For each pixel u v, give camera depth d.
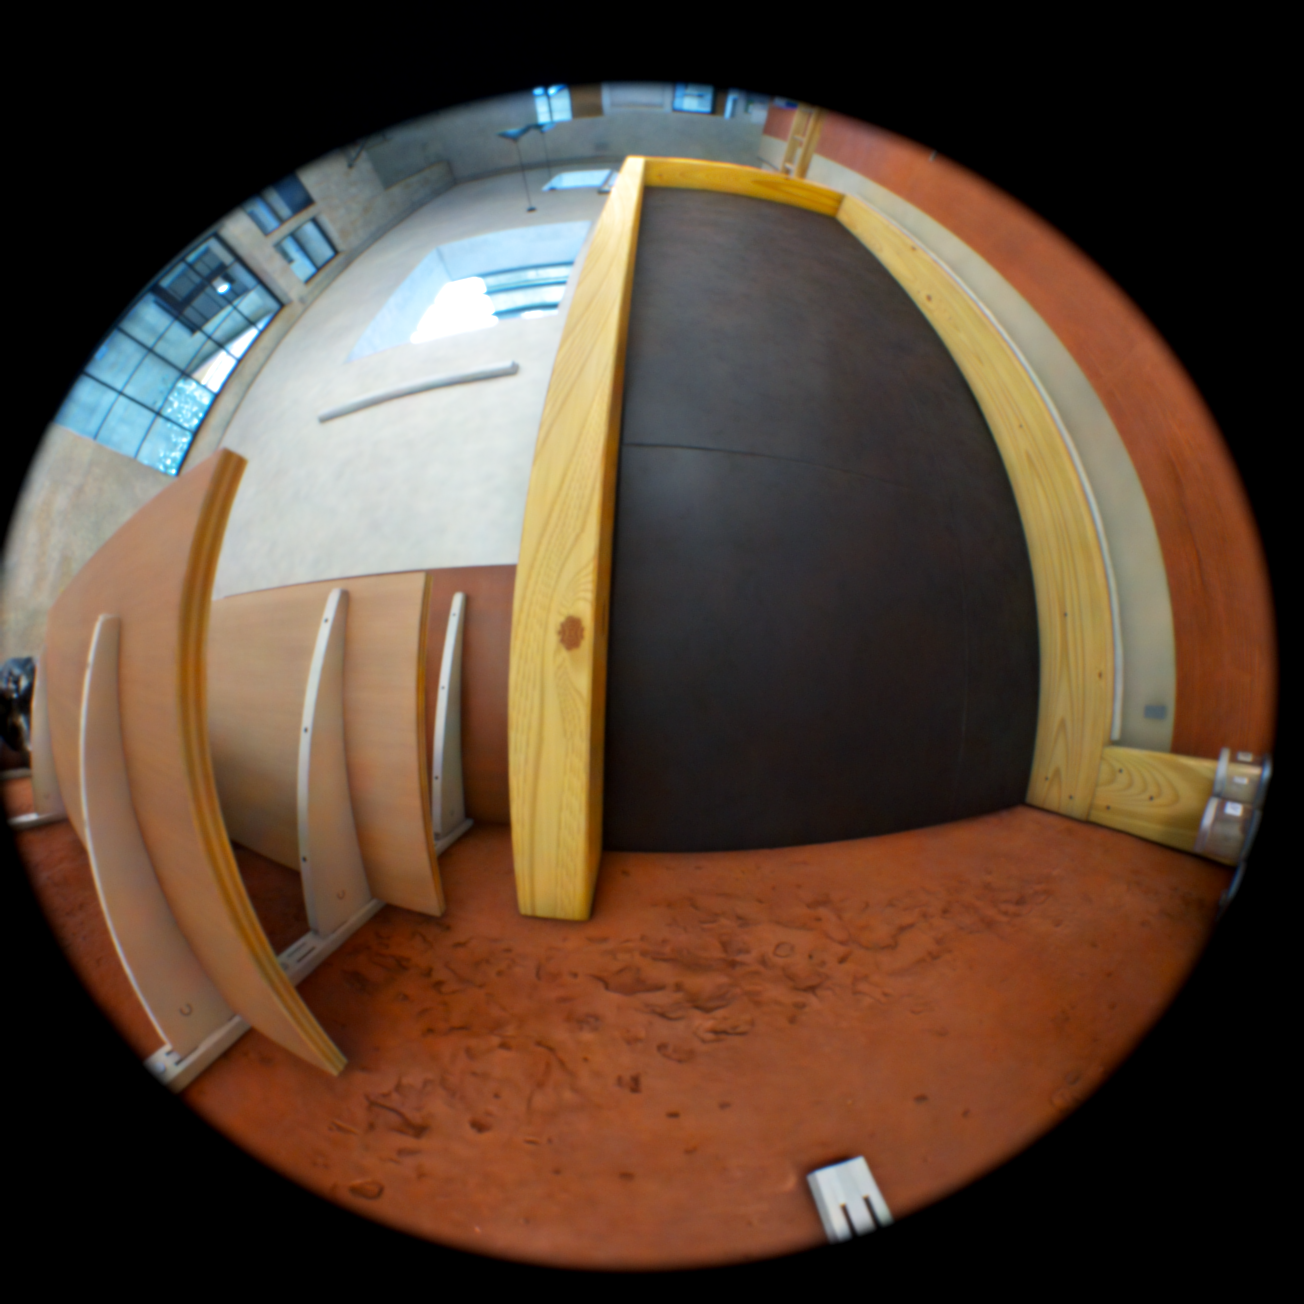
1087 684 0.353
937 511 0.478
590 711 0.313
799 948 0.251
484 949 0.248
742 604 0.478
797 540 0.478
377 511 1.235
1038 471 0.387
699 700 0.478
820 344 0.478
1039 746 0.463
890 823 0.478
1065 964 0.100
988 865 0.312
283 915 0.203
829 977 0.210
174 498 0.063
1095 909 0.132
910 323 0.478
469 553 1.234
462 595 0.502
